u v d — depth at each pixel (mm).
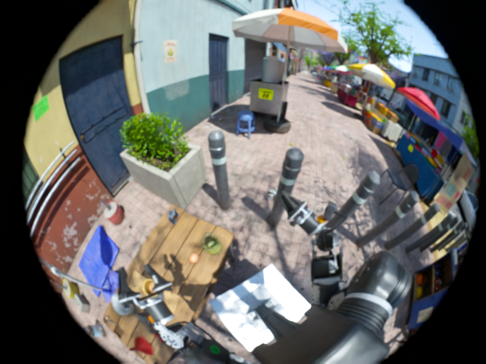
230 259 1052
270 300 554
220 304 545
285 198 394
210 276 527
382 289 90
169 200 1472
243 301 564
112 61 766
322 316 111
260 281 665
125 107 1321
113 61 780
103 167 1233
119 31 523
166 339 109
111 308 222
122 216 1238
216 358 101
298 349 64
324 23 962
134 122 1099
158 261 531
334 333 60
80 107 640
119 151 1458
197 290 467
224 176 1180
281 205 1128
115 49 688
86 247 774
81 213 847
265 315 339
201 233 685
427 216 579
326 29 956
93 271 619
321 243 331
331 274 300
